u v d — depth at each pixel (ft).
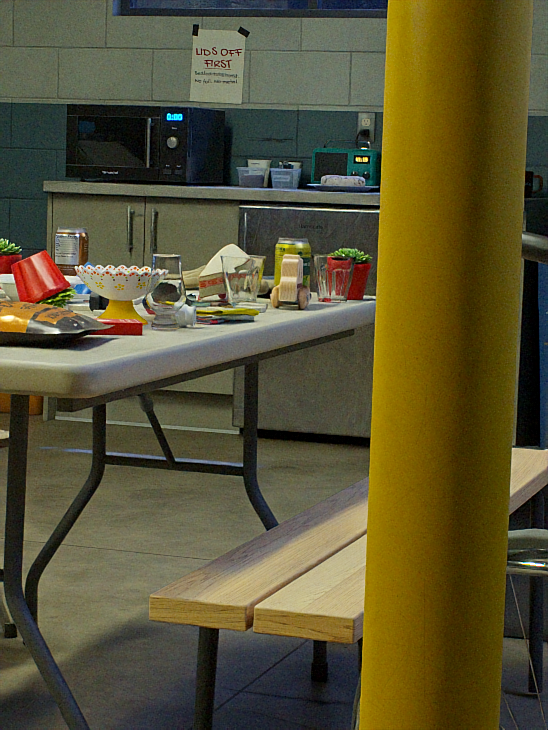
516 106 5.920
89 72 24.857
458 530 5.980
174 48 24.454
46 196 25.209
